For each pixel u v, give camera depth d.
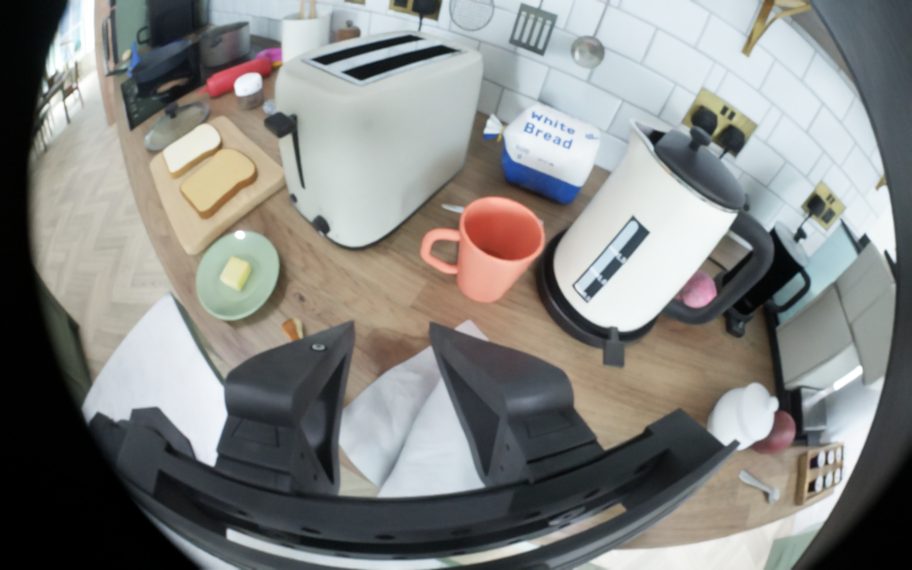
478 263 0.268
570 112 0.578
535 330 0.317
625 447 0.055
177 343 0.232
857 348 0.167
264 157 0.354
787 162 0.439
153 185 0.246
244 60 0.580
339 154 0.231
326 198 0.265
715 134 0.487
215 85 0.417
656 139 0.295
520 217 0.322
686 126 0.505
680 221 0.221
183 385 0.195
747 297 0.364
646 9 0.414
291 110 0.224
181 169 0.265
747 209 0.215
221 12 0.745
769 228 0.529
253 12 0.691
